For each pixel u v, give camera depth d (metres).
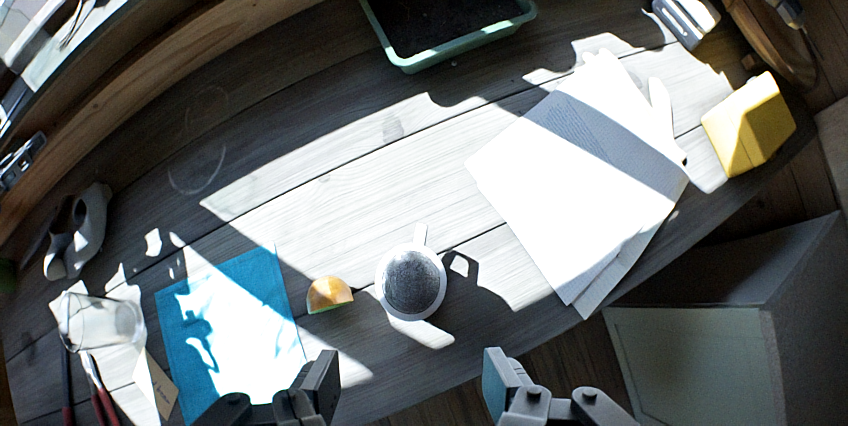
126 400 0.379
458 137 0.439
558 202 0.419
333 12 0.485
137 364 0.389
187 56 0.442
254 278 0.410
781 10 0.264
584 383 1.201
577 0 0.483
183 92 0.470
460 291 0.404
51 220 0.420
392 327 0.398
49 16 0.247
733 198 0.415
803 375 0.365
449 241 0.415
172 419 0.376
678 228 0.410
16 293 0.413
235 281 0.411
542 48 0.464
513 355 0.388
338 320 0.401
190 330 0.399
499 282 0.405
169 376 0.388
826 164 0.476
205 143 0.450
